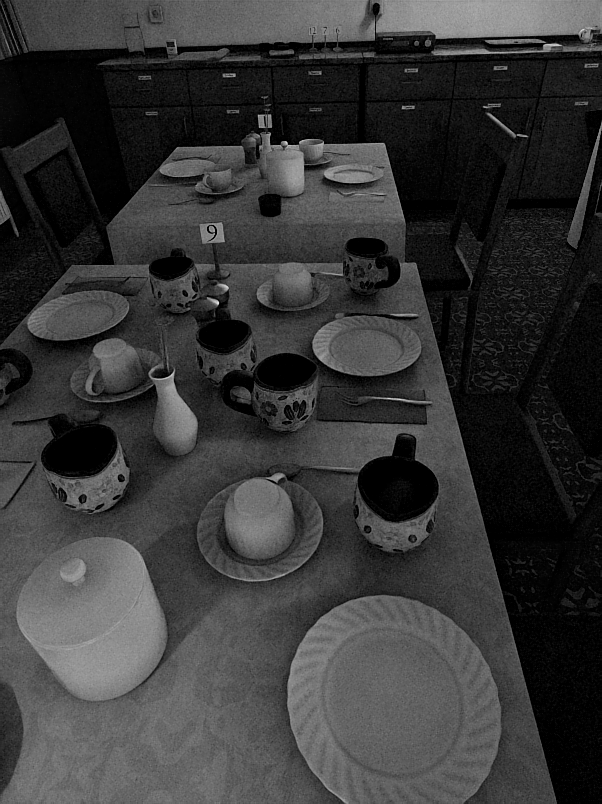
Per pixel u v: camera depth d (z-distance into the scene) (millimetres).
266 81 3035
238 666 514
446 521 640
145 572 477
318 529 614
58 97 3568
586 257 1013
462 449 734
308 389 711
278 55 3009
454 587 572
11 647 535
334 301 1067
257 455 736
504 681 496
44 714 486
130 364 830
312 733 453
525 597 1365
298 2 3179
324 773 428
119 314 1022
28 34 3347
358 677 495
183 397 841
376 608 538
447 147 3213
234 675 507
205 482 700
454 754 440
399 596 544
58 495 616
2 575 600
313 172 1742
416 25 3224
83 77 3485
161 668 514
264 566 582
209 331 841
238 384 718
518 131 3135
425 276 1743
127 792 437
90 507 626
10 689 503
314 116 3136
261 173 1694
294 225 1405
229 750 459
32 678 511
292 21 3240
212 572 595
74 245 3237
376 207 1473
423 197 3409
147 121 3195
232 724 474
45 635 430
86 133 3704
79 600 445
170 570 599
